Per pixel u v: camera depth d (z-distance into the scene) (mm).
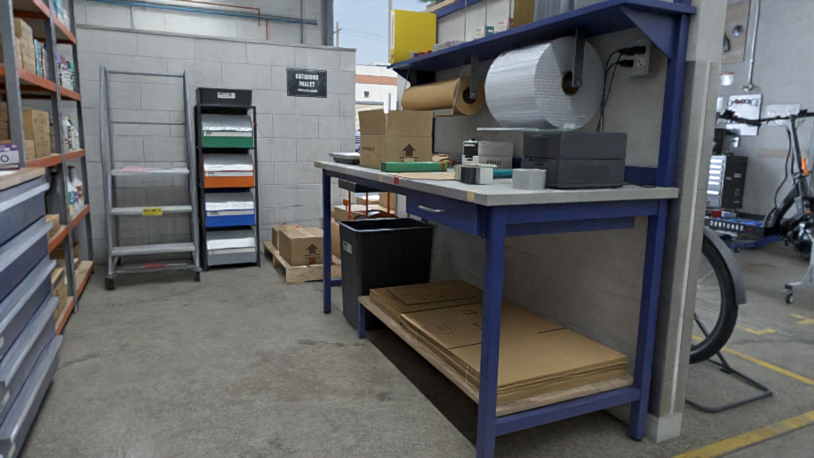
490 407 1559
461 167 1748
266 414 1999
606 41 1972
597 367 1816
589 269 2110
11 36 2042
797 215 4764
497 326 1524
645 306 1793
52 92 2880
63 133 3099
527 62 1896
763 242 5278
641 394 1828
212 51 4291
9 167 1932
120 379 2260
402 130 2305
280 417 1980
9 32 2037
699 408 2079
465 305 2466
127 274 3925
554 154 1584
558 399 1723
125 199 4194
